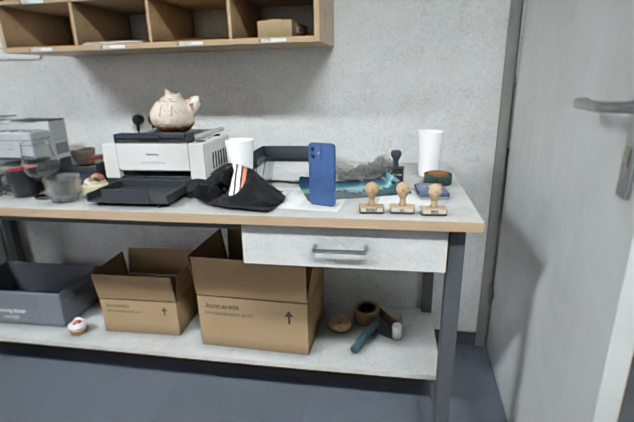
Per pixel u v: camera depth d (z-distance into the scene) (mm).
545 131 1183
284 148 1716
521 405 1294
